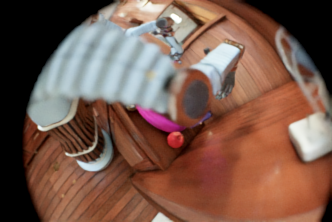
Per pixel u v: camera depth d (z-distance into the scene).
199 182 0.171
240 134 0.207
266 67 0.193
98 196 0.650
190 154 0.340
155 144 0.372
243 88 0.363
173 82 0.079
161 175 0.350
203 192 0.140
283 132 0.090
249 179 0.097
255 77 0.277
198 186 0.162
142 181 0.458
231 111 0.463
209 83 0.108
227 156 0.178
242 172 0.116
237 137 0.207
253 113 0.238
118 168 0.910
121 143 0.572
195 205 0.125
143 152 0.395
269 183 0.067
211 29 0.186
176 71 0.081
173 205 0.157
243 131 0.206
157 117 0.364
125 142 0.484
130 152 0.553
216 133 0.339
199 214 0.106
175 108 0.096
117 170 0.896
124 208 0.795
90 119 0.338
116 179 0.857
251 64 0.240
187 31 0.243
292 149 0.059
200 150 0.308
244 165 0.123
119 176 0.891
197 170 0.215
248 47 0.174
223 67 0.119
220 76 0.133
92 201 0.572
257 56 0.182
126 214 0.779
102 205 0.639
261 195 0.065
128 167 0.993
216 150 0.232
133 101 0.069
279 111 0.128
